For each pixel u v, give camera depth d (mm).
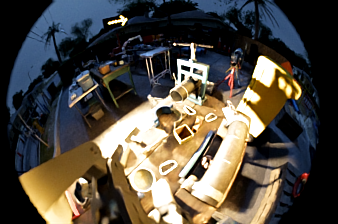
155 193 95
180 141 532
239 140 347
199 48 4338
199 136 623
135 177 426
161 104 859
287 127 955
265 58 526
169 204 73
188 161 523
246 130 383
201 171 472
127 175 489
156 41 2892
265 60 537
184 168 498
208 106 796
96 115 1810
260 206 421
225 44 4689
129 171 504
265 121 846
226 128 500
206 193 241
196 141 602
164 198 82
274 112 675
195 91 785
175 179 461
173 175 477
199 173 466
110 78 1645
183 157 543
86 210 281
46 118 2028
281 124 1116
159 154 570
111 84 2423
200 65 613
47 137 1407
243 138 354
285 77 372
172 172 490
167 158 549
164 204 75
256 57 3586
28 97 1349
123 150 82
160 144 634
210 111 757
